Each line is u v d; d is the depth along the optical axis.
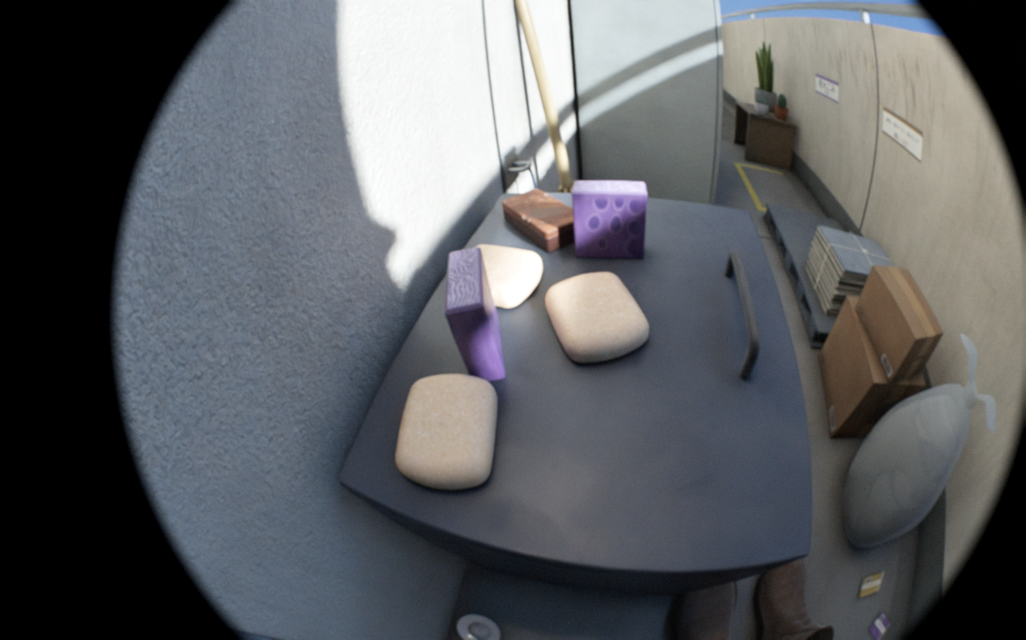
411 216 0.335
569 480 0.209
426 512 0.191
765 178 1.512
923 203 0.494
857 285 0.687
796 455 0.199
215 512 0.069
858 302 0.560
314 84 0.150
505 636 0.377
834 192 1.156
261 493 0.132
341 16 0.130
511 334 0.299
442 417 0.220
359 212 0.256
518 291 0.314
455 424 0.216
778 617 0.287
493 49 0.418
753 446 0.212
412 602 0.301
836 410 0.587
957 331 0.358
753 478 0.195
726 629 0.299
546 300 0.306
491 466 0.217
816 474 0.537
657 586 0.256
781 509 0.173
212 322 0.108
